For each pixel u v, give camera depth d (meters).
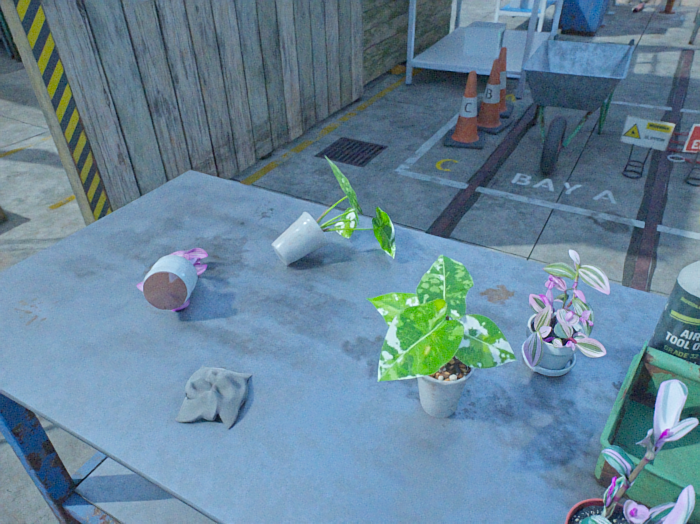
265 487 0.749
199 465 0.780
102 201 2.599
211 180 1.539
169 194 1.472
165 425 0.839
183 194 1.470
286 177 3.464
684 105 4.352
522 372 0.914
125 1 2.426
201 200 1.440
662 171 3.404
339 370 0.925
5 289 1.134
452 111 4.398
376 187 3.325
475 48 4.842
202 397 0.841
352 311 1.052
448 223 2.948
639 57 5.513
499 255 1.201
